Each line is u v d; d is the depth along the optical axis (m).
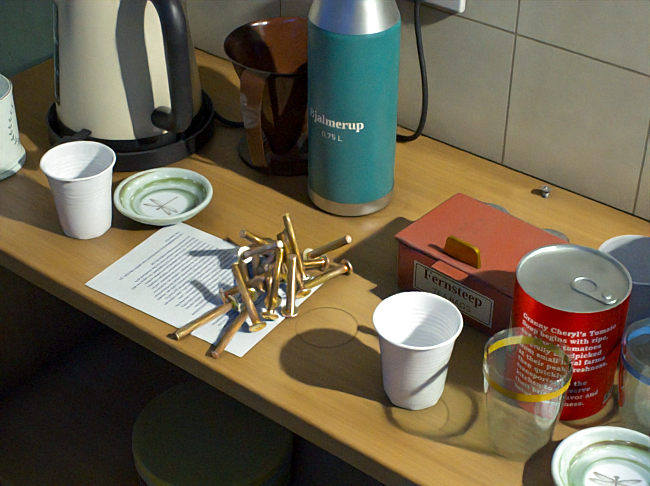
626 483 0.880
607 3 1.089
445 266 1.018
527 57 1.171
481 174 1.241
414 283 1.063
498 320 1.010
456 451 0.918
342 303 1.066
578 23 1.117
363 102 1.100
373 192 1.162
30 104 1.360
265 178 1.234
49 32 1.665
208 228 1.161
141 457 1.377
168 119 1.192
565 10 1.120
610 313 0.889
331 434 0.935
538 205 1.194
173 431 1.409
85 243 1.140
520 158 1.235
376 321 0.932
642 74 1.100
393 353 0.919
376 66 1.083
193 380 1.485
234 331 1.021
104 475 1.468
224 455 1.378
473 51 1.209
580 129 1.171
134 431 1.412
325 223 1.168
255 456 1.377
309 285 1.075
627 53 1.100
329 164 1.145
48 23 1.657
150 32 1.187
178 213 1.165
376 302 1.067
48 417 1.550
